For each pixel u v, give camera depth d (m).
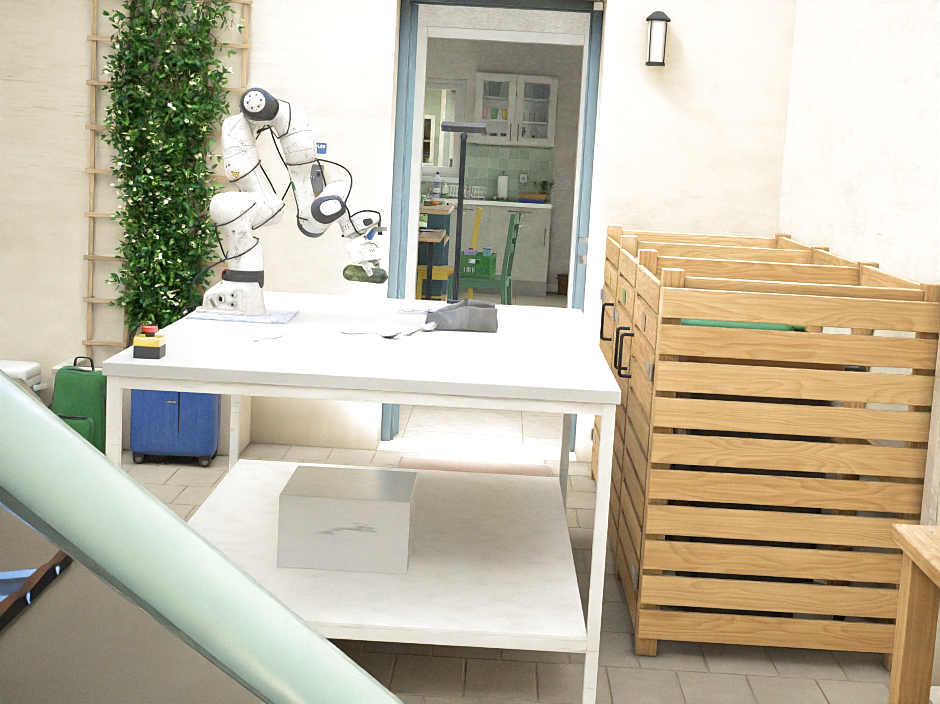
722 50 6.505
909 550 2.577
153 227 6.585
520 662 4.111
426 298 10.771
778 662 4.226
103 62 6.577
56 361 6.780
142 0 6.471
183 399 6.191
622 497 4.864
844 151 5.380
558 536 4.611
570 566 4.288
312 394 3.602
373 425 6.788
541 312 5.172
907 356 4.053
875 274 4.607
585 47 8.951
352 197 4.588
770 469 4.111
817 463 4.102
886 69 4.845
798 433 4.091
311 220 4.550
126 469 6.145
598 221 6.627
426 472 5.397
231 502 4.810
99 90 6.596
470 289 11.287
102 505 0.614
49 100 6.608
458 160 14.554
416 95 9.018
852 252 5.170
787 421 4.087
